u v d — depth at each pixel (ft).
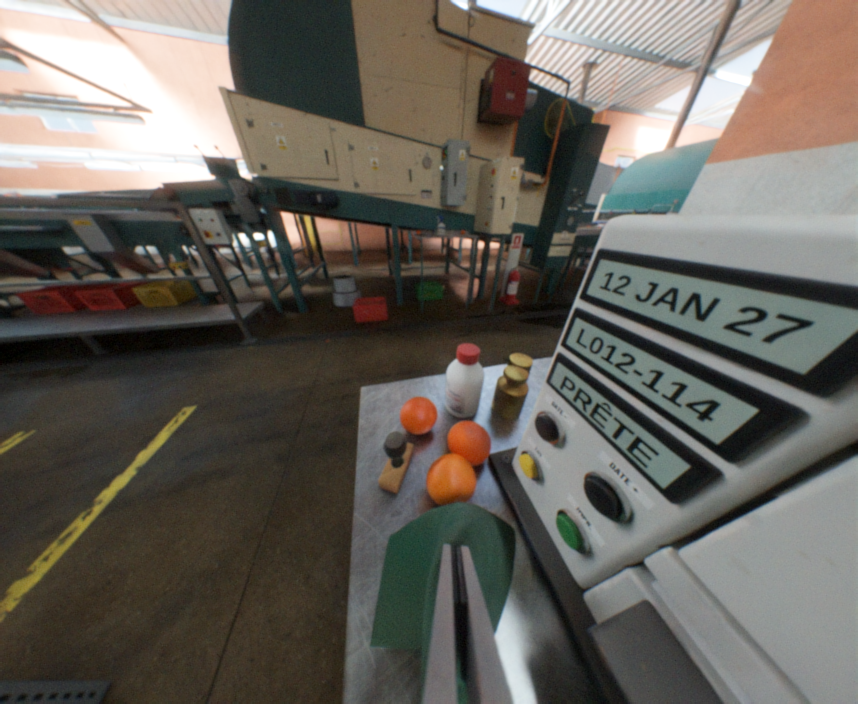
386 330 8.132
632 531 0.438
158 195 6.280
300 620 2.316
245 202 6.589
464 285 13.558
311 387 5.408
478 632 0.175
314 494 3.355
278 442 4.102
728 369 0.289
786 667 0.274
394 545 0.705
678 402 0.332
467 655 0.202
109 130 16.917
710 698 0.333
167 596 2.444
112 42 15.074
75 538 2.859
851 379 0.212
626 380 0.401
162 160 12.909
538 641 0.554
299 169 6.895
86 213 6.051
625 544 0.455
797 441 0.246
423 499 0.826
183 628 2.259
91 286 7.680
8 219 5.760
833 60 3.995
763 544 0.281
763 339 0.250
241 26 5.722
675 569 0.374
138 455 3.837
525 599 0.614
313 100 6.705
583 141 7.593
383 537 0.727
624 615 0.402
